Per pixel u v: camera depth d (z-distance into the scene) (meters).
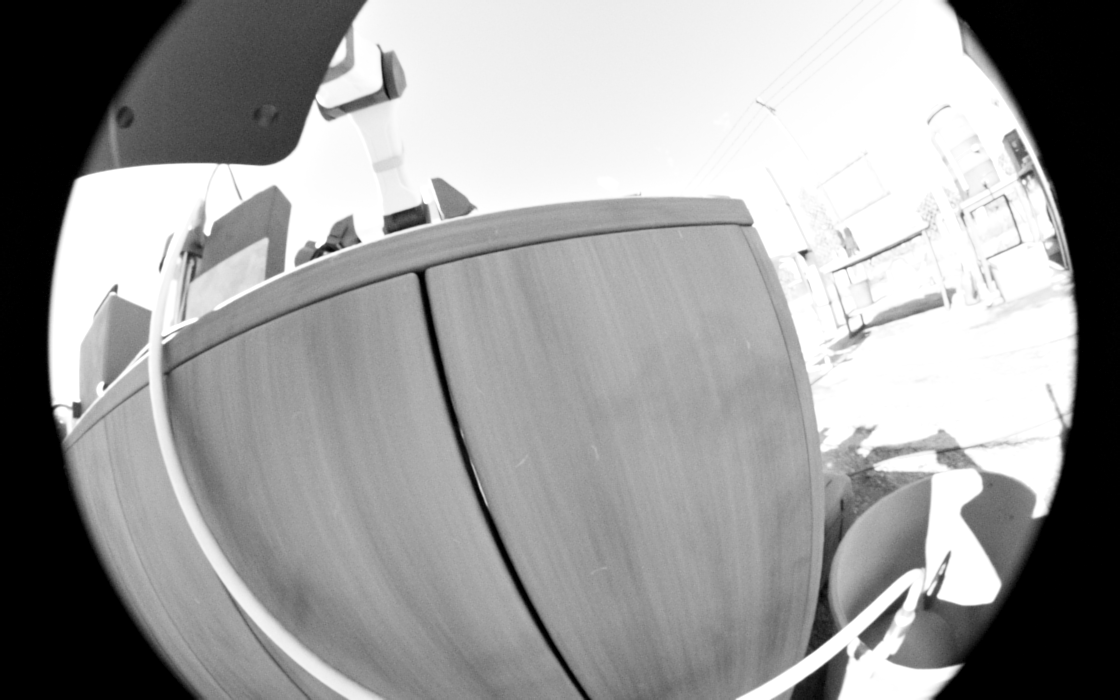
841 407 0.892
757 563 0.089
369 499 0.066
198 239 0.119
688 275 0.105
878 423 0.606
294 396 0.065
